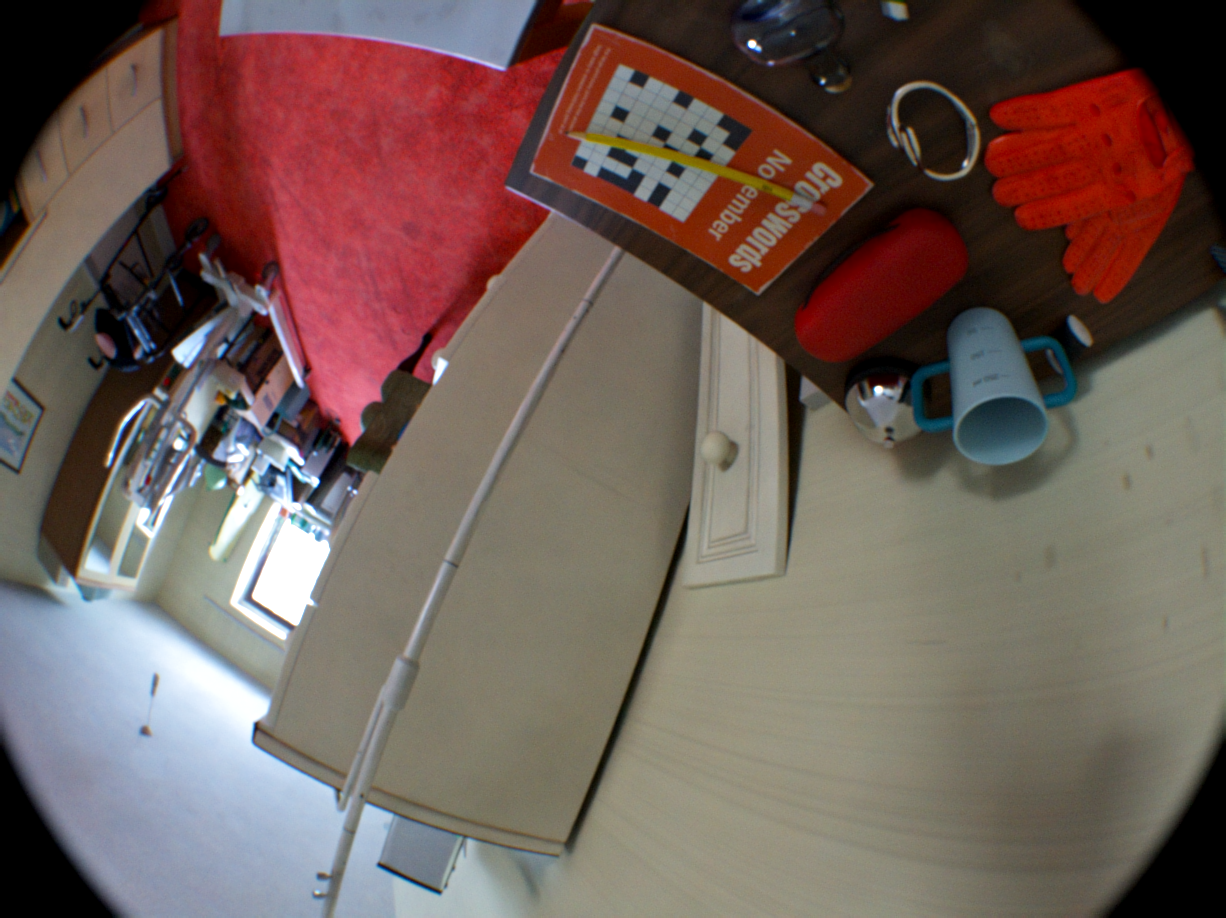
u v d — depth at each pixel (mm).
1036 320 216
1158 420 134
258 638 3038
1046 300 197
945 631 288
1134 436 160
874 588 386
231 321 1560
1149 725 67
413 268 1326
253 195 1089
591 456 744
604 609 681
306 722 445
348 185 1028
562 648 637
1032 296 203
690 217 281
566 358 775
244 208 1158
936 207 198
